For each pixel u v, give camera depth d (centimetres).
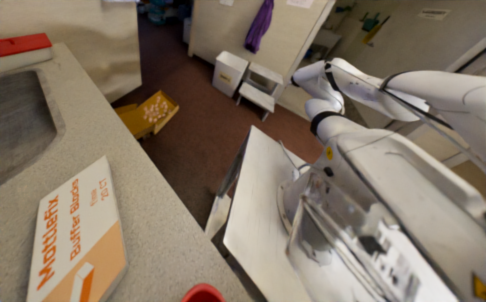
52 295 16.3
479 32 87.4
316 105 38.2
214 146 109.9
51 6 67.7
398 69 127.1
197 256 23.0
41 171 29.0
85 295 16.6
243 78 182.3
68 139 34.9
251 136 48.2
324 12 114.5
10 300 17.9
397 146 15.1
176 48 253.1
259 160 41.7
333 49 281.0
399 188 13.2
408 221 11.8
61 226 20.6
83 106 43.5
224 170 96.6
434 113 95.6
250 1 149.3
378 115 128.1
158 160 95.4
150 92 148.8
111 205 23.2
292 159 43.5
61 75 53.4
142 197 28.0
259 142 46.7
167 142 106.7
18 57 51.8
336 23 299.8
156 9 362.5
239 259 25.7
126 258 20.4
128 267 20.7
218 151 107.0
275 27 141.3
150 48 236.6
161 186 30.0
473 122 14.7
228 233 28.3
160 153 99.3
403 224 11.9
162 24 365.1
